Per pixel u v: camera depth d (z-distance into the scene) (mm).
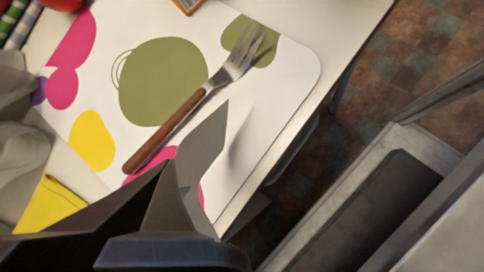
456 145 928
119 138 272
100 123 283
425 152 827
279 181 1096
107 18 305
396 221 736
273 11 246
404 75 1016
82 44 310
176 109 256
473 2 984
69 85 306
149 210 79
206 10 264
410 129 850
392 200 747
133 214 90
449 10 1004
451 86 505
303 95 220
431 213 209
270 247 1064
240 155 229
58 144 302
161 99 264
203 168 192
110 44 297
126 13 297
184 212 78
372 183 769
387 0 216
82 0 308
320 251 782
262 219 1092
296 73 225
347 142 1039
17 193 310
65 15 334
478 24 968
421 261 188
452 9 1002
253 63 239
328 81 220
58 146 302
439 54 991
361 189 796
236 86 241
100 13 310
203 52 257
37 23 349
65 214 276
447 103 563
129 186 95
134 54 284
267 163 225
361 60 1073
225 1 264
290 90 225
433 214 201
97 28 307
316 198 1041
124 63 286
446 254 184
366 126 1028
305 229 897
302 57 226
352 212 773
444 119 952
